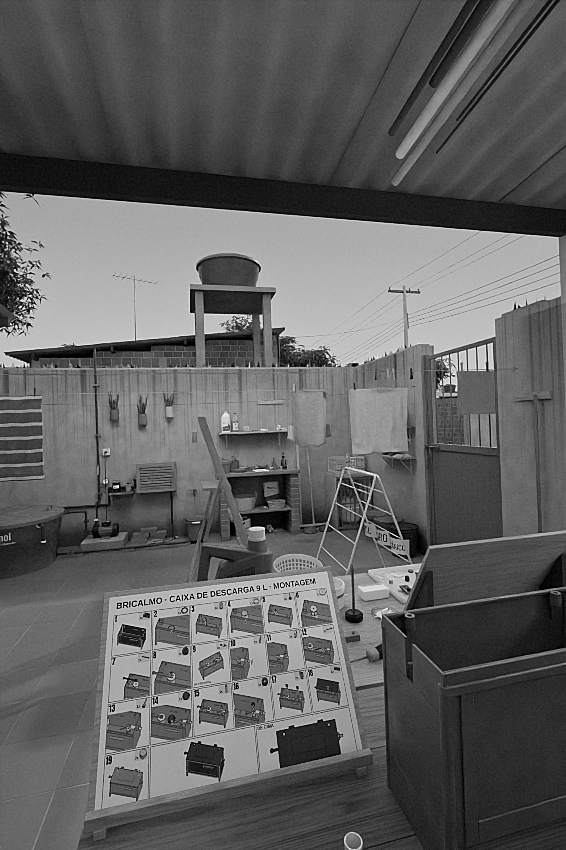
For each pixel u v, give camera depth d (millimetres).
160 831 574
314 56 1409
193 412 5094
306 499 5404
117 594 740
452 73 1233
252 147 1796
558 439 2511
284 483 5257
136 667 684
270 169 1999
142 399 4960
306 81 1504
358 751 665
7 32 1279
